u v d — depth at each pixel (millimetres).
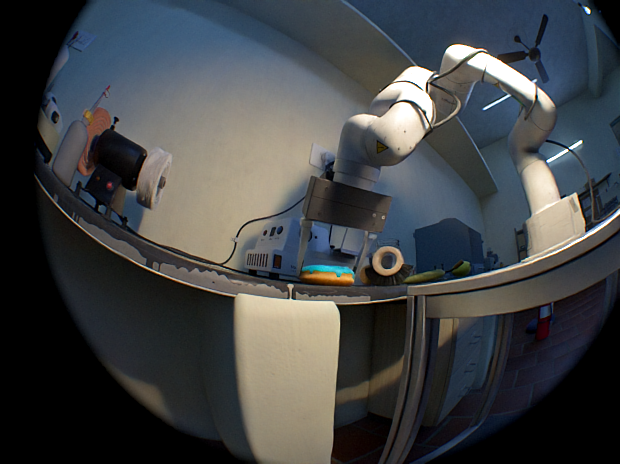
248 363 109
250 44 862
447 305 203
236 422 58
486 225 2799
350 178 317
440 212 1574
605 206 815
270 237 443
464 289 190
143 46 426
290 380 119
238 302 143
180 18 582
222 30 760
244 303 144
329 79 1200
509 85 242
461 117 2768
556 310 773
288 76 962
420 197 1402
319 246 460
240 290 154
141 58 422
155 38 473
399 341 583
